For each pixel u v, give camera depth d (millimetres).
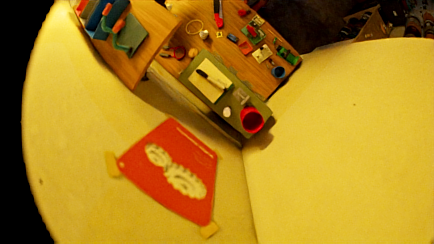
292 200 282
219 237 211
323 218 193
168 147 312
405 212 69
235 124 573
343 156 249
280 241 219
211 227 217
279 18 1497
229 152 588
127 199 139
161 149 287
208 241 187
